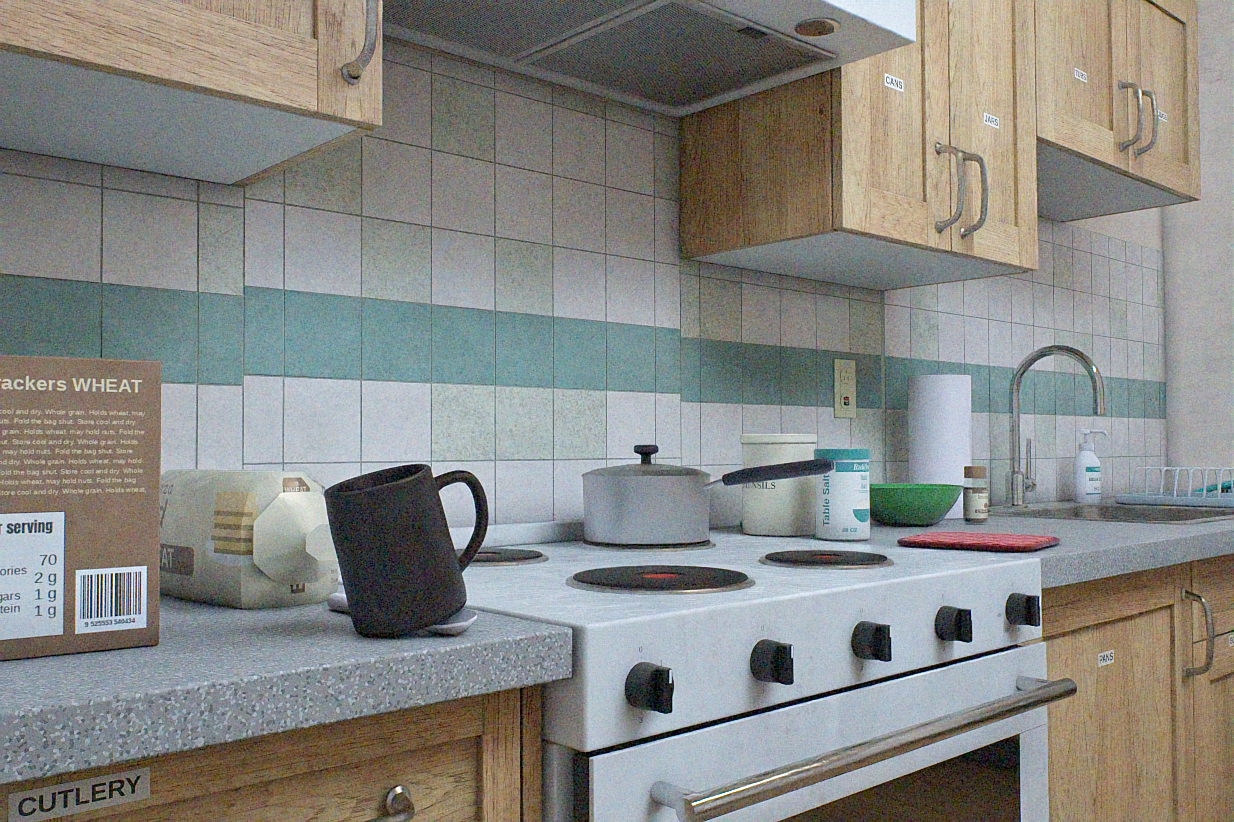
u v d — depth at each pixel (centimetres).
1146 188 241.5
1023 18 197.8
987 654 129.9
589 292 170.0
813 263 189.8
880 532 178.9
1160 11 242.1
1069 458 277.8
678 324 183.2
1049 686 123.5
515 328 160.2
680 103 174.0
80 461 75.6
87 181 120.8
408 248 148.3
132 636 77.3
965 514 195.9
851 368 215.4
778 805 99.6
